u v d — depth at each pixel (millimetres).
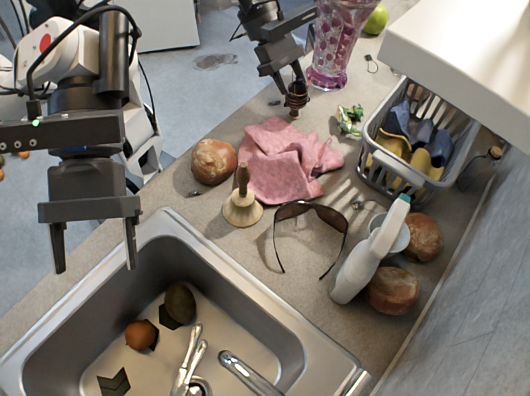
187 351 814
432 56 170
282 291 665
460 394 315
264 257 698
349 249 712
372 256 515
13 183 1801
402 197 480
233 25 2539
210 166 738
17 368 563
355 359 602
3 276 1542
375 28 1040
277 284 672
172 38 2255
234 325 857
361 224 740
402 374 522
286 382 675
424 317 633
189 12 2101
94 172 384
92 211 382
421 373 454
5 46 2423
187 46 2395
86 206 381
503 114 163
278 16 644
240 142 834
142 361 803
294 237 721
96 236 704
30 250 1617
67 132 296
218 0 703
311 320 640
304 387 579
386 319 643
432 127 812
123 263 678
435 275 688
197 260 722
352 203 762
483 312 400
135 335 767
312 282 676
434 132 871
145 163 1429
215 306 879
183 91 2167
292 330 628
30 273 1560
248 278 672
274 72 759
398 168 645
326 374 590
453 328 461
